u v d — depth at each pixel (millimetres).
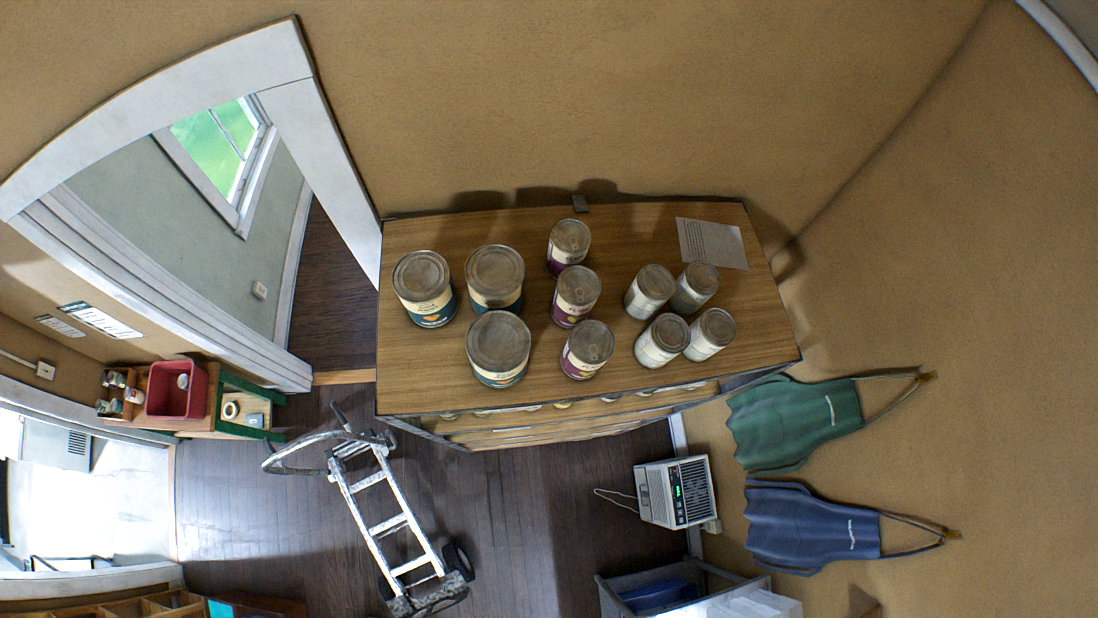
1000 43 208
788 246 1149
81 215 655
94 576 949
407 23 436
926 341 609
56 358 1101
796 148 715
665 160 762
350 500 1795
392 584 1630
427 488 2090
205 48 361
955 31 296
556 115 636
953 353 523
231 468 2047
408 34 453
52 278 697
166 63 359
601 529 2010
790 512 1090
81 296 843
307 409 2243
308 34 413
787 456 1175
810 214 981
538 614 1802
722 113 633
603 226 821
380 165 696
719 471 1699
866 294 817
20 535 1325
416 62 501
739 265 793
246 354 1620
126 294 881
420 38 463
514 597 1844
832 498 924
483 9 433
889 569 613
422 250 650
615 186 838
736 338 723
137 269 921
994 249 387
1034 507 217
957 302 508
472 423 1019
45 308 830
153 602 1213
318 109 524
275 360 1880
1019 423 312
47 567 825
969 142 395
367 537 1722
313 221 2822
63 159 379
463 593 1574
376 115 583
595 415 1033
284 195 2486
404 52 481
